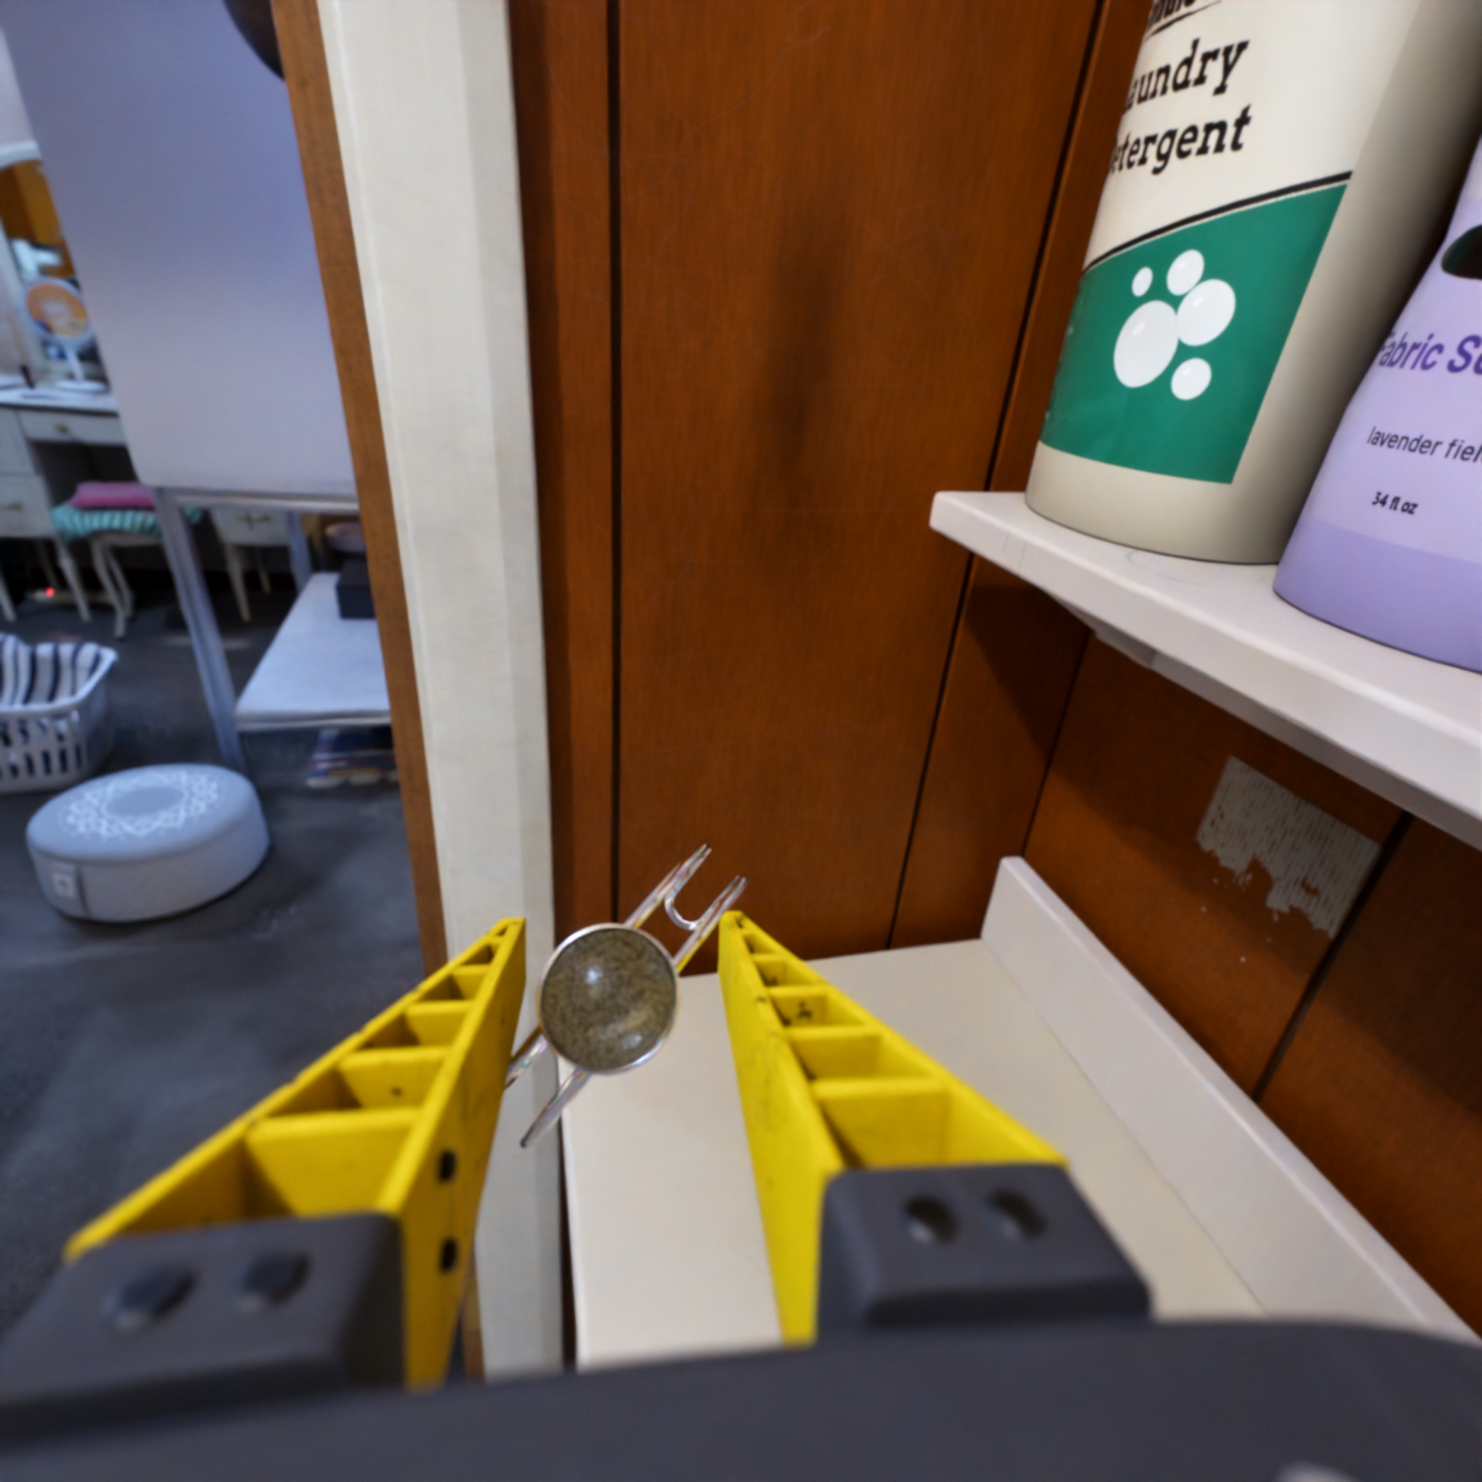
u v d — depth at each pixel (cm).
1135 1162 45.0
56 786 223.0
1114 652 49.1
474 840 45.7
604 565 41.3
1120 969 47.5
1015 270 40.0
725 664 45.7
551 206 34.1
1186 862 44.9
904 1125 8.9
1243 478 30.3
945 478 43.9
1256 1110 39.9
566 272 35.2
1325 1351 5.5
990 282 39.9
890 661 48.4
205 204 170.4
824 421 40.8
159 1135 141.0
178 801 189.8
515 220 33.1
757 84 34.1
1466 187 23.4
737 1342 35.8
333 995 168.3
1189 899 44.9
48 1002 163.4
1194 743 44.0
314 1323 5.9
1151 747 46.8
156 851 176.6
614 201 34.9
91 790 191.3
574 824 48.0
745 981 11.9
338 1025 162.0
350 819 221.1
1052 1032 52.3
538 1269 64.4
